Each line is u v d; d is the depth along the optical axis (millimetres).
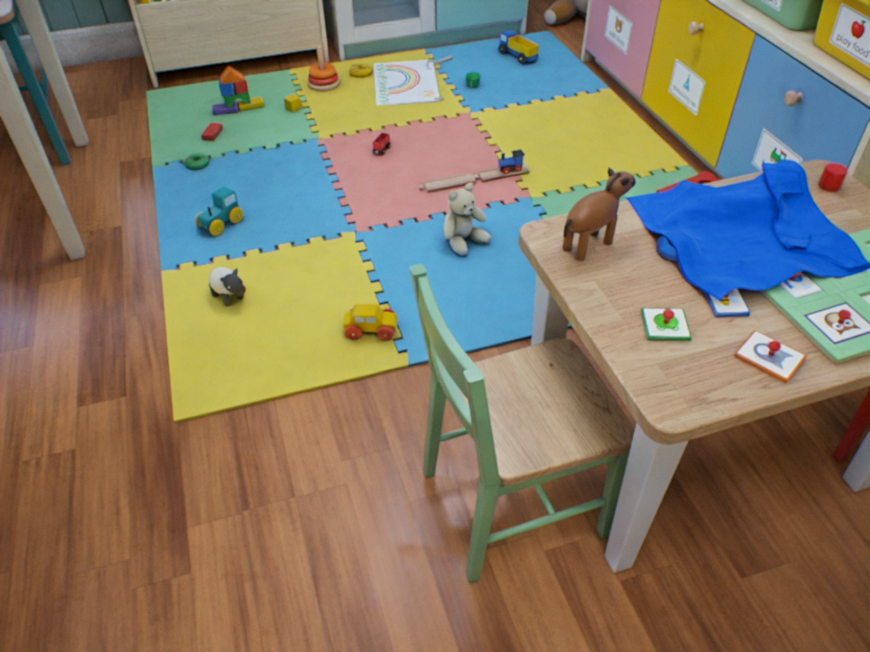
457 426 1503
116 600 1252
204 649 1191
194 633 1210
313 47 2648
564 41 2783
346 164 2184
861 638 1188
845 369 984
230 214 1956
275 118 2384
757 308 1070
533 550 1306
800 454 1442
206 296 1780
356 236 1938
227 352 1646
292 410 1539
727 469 1420
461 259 1864
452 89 2510
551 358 1253
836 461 1429
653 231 1182
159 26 2446
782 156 1791
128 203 2077
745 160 1924
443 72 2596
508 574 1274
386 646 1190
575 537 1322
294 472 1430
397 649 1187
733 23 1853
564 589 1254
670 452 1018
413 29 2679
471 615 1224
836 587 1249
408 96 2469
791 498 1372
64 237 1846
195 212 2024
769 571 1271
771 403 946
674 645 1184
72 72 2661
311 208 2030
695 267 1124
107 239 1961
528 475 1093
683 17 2040
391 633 1205
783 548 1301
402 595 1251
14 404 1562
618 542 1212
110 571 1289
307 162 2195
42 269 1877
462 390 955
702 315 1061
